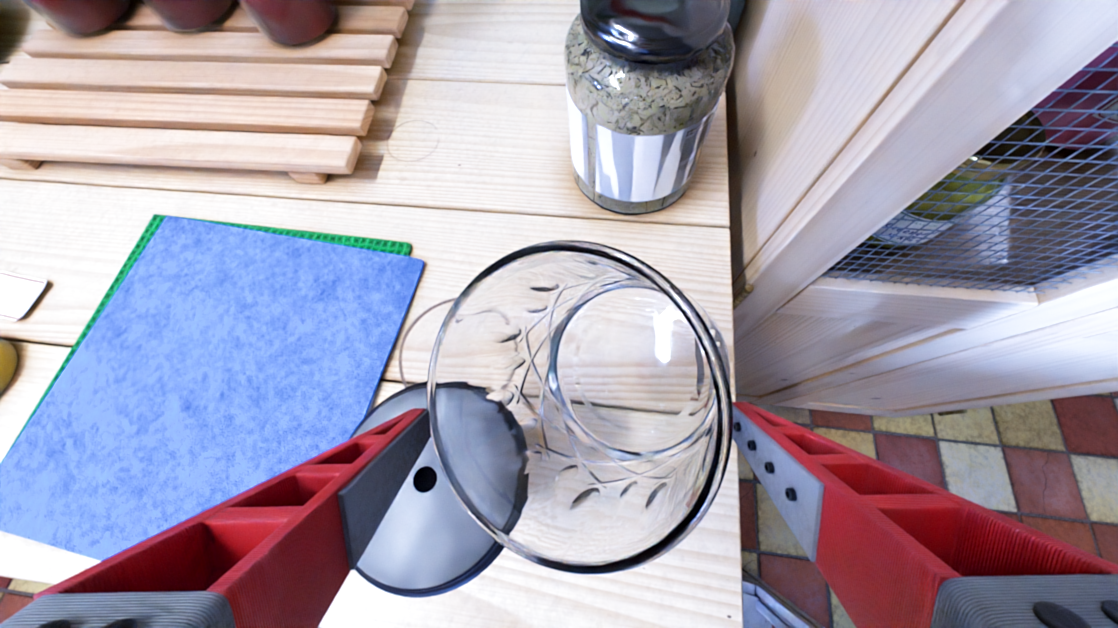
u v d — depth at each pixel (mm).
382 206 347
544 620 234
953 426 1015
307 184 360
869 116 206
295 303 311
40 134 360
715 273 309
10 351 308
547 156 359
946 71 158
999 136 283
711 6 211
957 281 344
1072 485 955
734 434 111
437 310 309
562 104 381
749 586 798
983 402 690
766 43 363
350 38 388
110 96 374
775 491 88
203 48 393
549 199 342
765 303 393
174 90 382
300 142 342
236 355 297
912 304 359
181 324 309
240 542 65
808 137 265
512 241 328
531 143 365
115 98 373
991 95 165
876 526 60
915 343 465
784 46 320
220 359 297
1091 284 300
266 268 324
